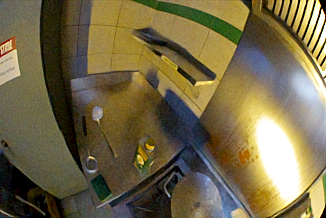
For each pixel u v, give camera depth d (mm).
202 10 476
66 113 585
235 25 368
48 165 356
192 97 677
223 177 570
